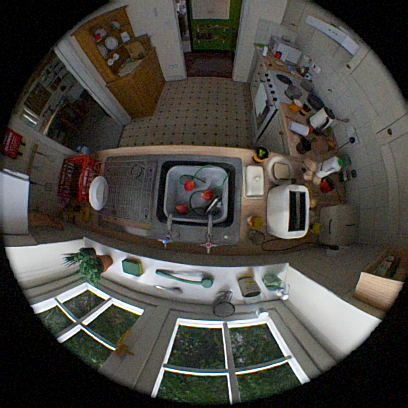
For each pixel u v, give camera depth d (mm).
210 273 476
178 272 476
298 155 756
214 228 689
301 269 408
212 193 832
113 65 889
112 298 349
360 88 215
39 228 266
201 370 105
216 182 895
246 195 710
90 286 349
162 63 1505
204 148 757
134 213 685
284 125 801
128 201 714
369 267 124
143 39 845
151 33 810
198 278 472
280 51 853
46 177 505
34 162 332
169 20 632
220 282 470
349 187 674
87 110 1877
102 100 1107
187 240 679
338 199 712
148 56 1095
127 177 736
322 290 234
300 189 530
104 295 348
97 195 559
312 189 645
